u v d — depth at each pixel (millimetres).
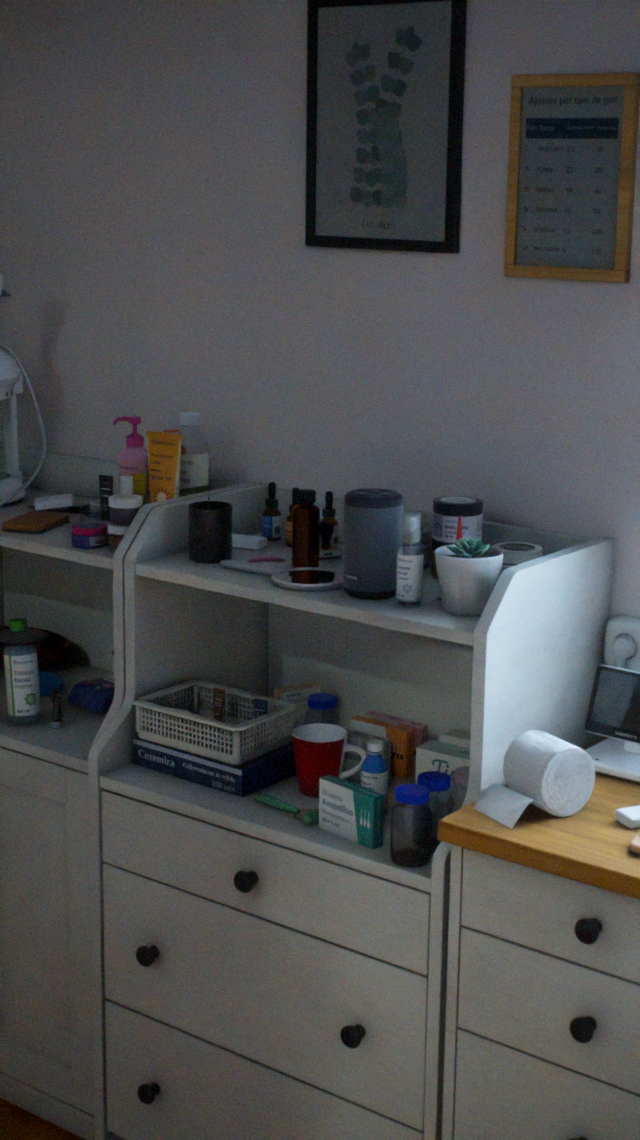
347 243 2870
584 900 2269
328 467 3001
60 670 3392
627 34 2518
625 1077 2280
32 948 3070
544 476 2736
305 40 2870
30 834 3017
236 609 3041
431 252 2792
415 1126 2539
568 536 2698
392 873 2478
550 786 2346
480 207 2721
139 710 2848
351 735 2790
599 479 2677
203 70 3014
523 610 2478
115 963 2885
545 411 2714
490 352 2757
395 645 2951
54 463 3385
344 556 2607
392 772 2840
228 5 2955
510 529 2761
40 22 3232
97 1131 2985
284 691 2962
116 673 2883
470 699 2874
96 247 3248
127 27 3103
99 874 2865
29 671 3040
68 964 3027
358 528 2572
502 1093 2412
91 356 3307
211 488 3142
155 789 2765
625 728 2540
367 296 2885
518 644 2482
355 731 2808
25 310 3396
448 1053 2459
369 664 2994
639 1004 2246
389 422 2903
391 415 2898
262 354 3047
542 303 2683
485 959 2388
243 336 3066
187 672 2962
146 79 3098
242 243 3029
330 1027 2608
